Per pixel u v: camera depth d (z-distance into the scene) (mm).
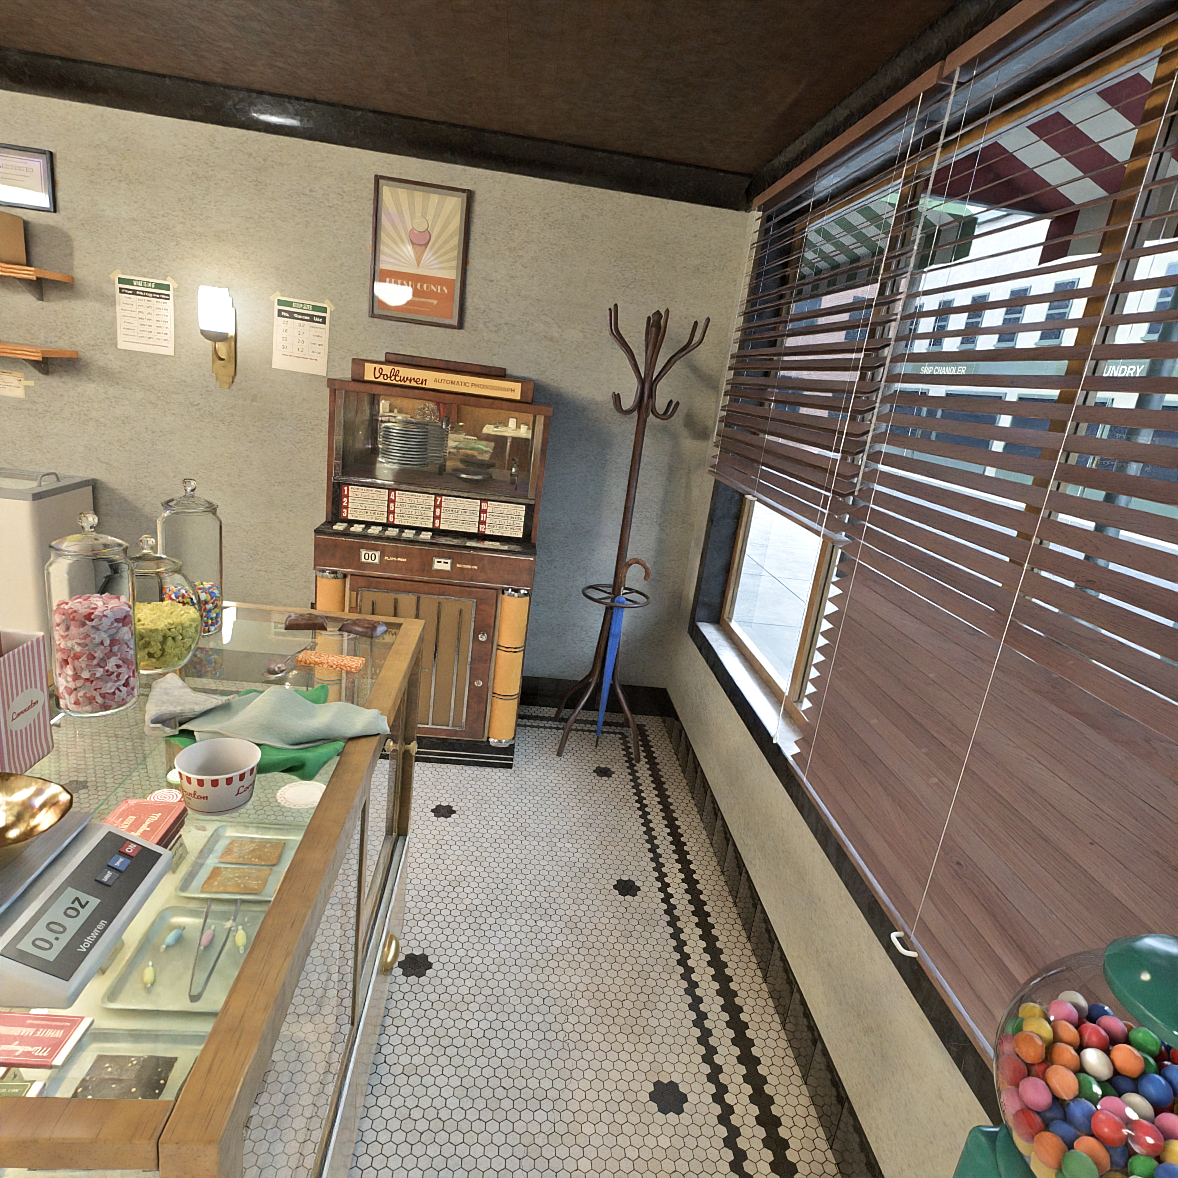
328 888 875
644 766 3140
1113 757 965
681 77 2037
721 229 3014
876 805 1536
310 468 3162
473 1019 1821
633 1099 1673
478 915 2166
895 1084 1416
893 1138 1405
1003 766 1135
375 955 1461
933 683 1391
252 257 2910
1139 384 976
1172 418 929
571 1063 1740
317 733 1108
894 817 1434
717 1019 1917
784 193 2471
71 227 2831
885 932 1489
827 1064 1667
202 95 2660
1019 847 1123
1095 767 963
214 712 1130
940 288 1494
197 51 2330
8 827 735
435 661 2820
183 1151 553
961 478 1342
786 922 1973
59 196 2798
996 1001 1118
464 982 1926
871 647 1596
